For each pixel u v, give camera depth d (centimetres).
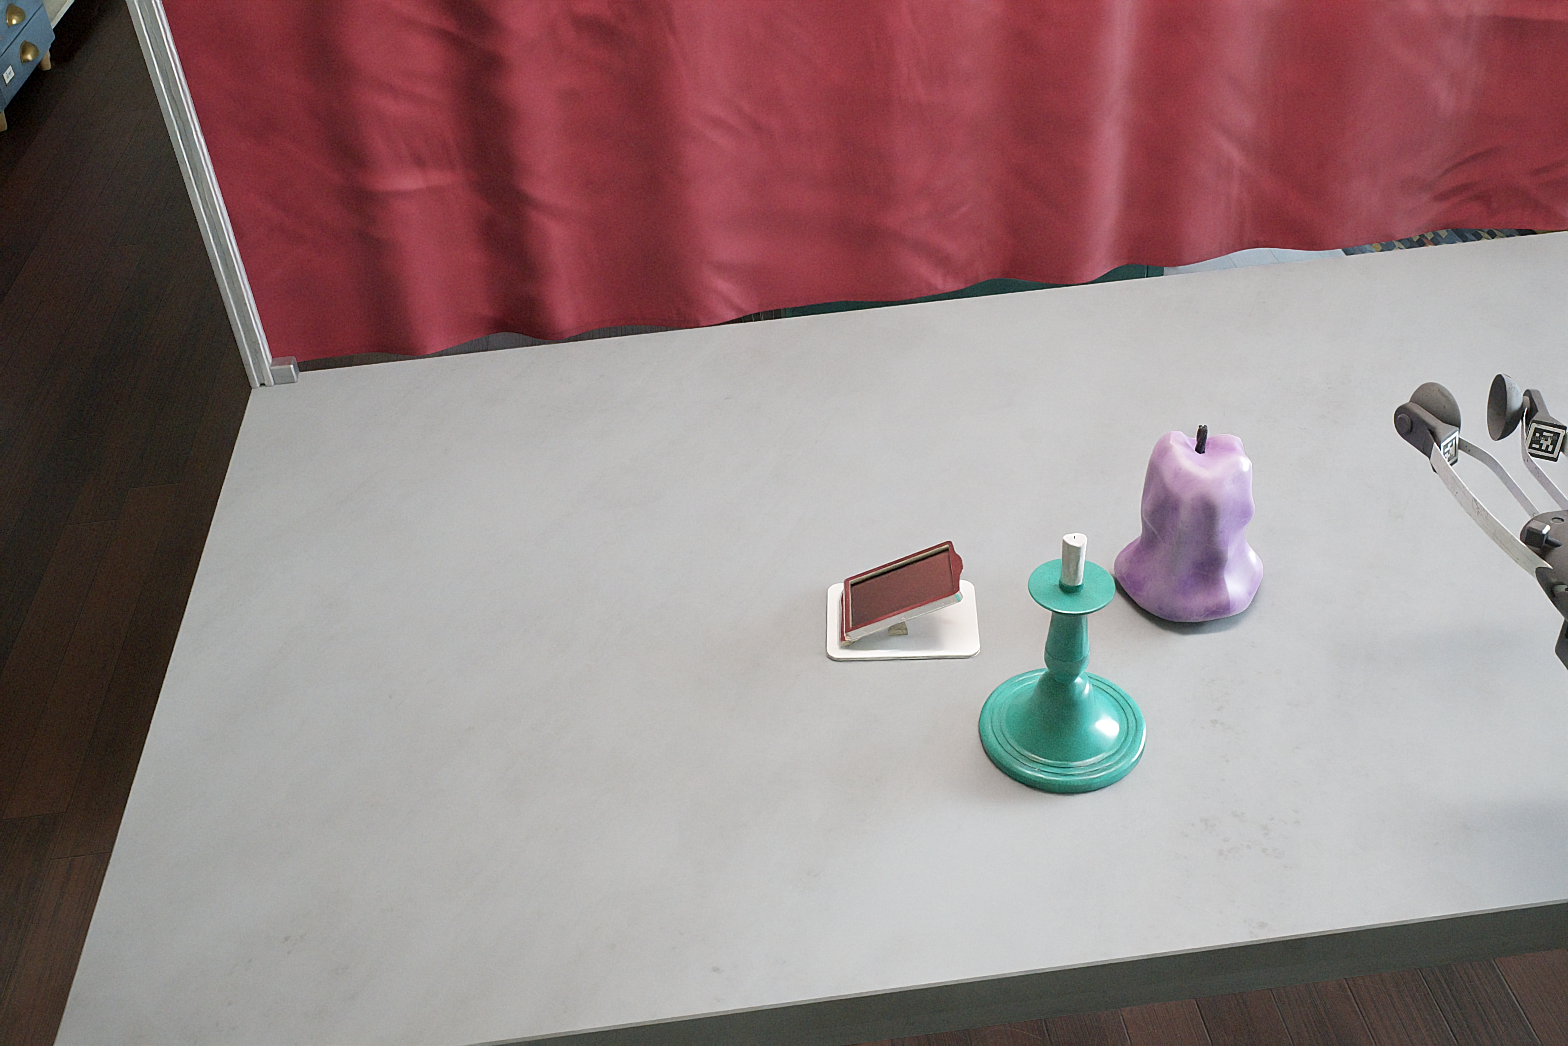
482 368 135.1
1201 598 101.5
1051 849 89.0
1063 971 82.8
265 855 92.4
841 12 124.3
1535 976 166.6
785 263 137.3
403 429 128.2
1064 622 89.5
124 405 277.7
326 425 129.4
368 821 94.1
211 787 97.2
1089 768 92.5
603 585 110.5
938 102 129.3
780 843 90.7
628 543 114.1
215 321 300.1
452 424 128.3
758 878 88.7
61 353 294.1
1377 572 106.3
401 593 111.2
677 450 123.3
